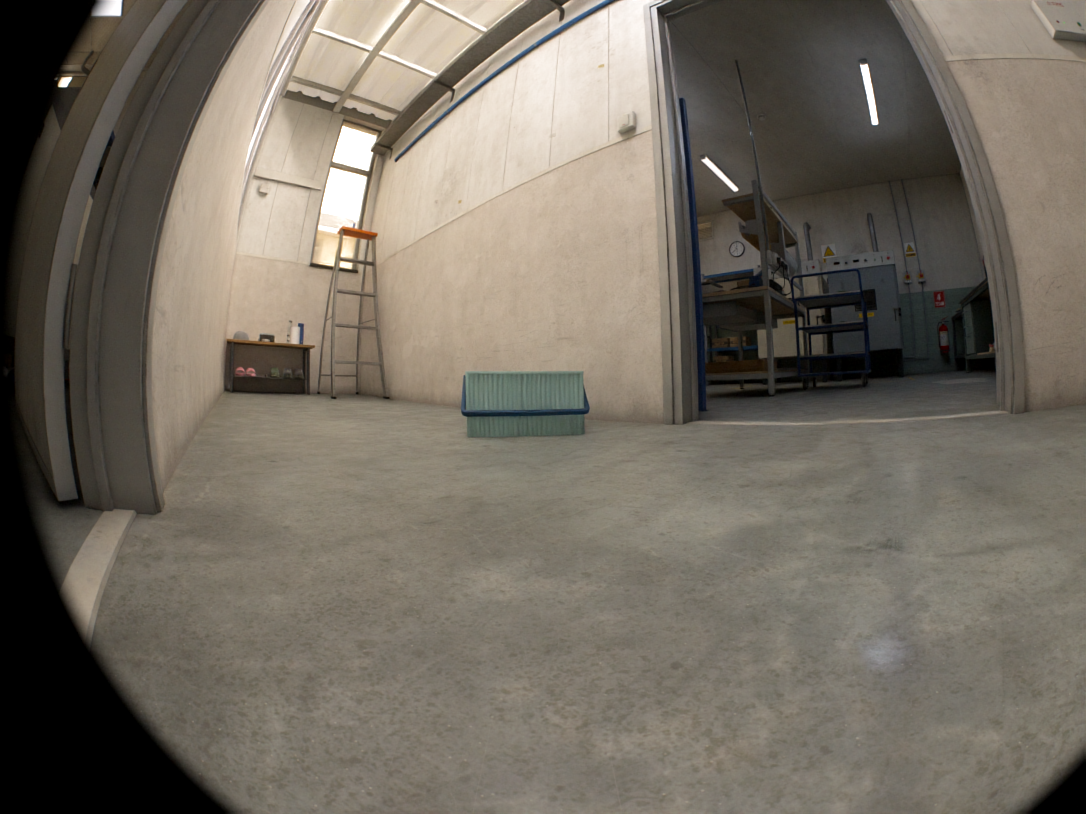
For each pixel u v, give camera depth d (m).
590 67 1.921
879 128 3.901
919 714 0.094
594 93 1.880
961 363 4.501
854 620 0.205
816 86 3.361
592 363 1.743
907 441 0.769
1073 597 0.100
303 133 2.914
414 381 2.725
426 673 0.161
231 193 1.051
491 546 0.382
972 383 2.090
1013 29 0.683
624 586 0.306
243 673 0.086
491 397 1.209
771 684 0.159
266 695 0.081
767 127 4.254
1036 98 0.696
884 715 0.105
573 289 1.838
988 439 0.614
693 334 1.565
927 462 0.568
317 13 1.807
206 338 0.927
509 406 1.226
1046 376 0.742
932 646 0.144
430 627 0.213
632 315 1.641
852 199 5.609
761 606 0.253
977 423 0.801
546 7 2.124
